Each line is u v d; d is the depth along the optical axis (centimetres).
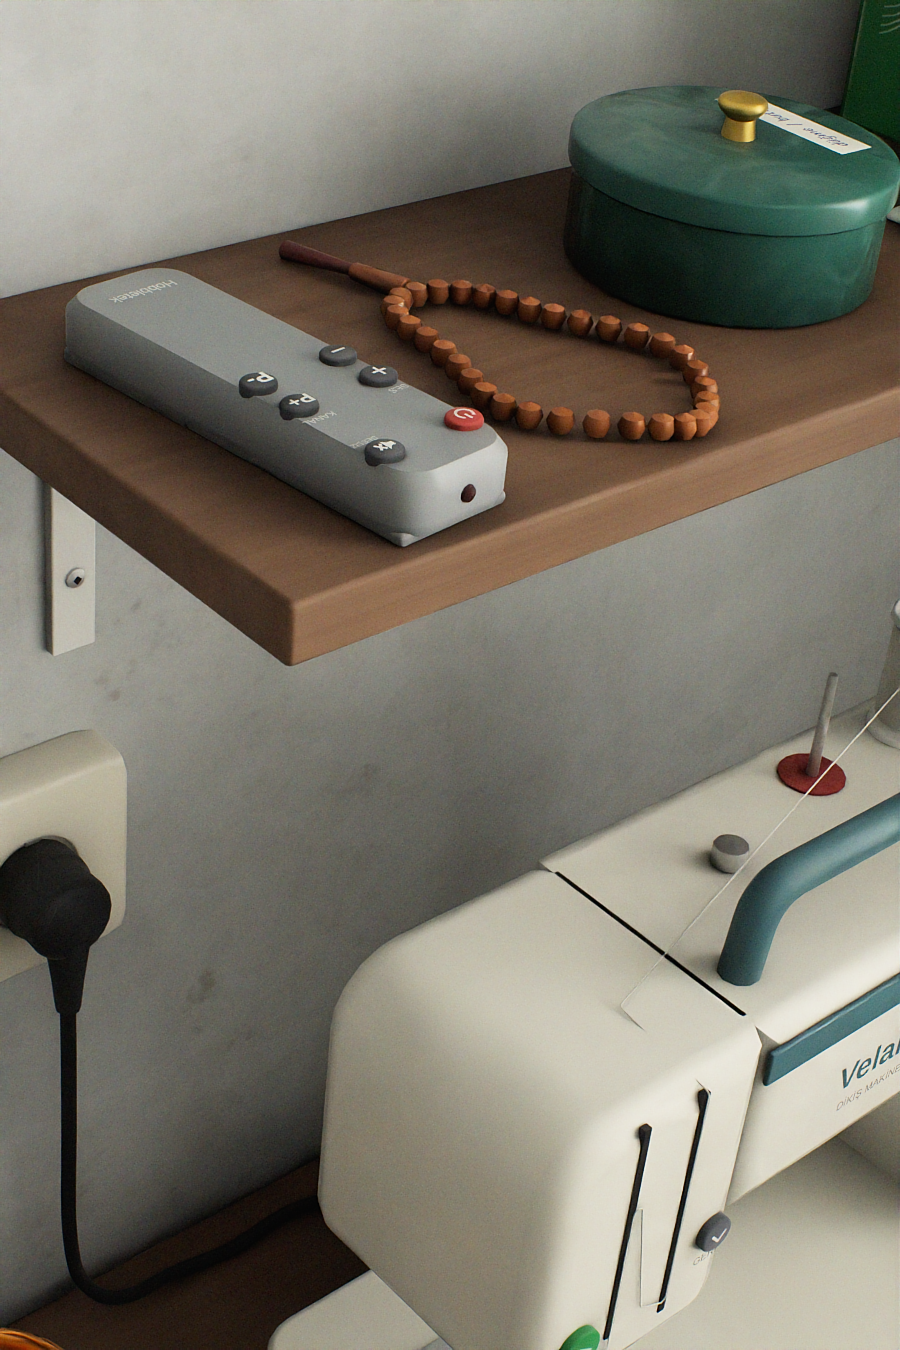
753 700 112.9
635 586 101.0
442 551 59.0
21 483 74.0
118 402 64.3
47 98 67.4
